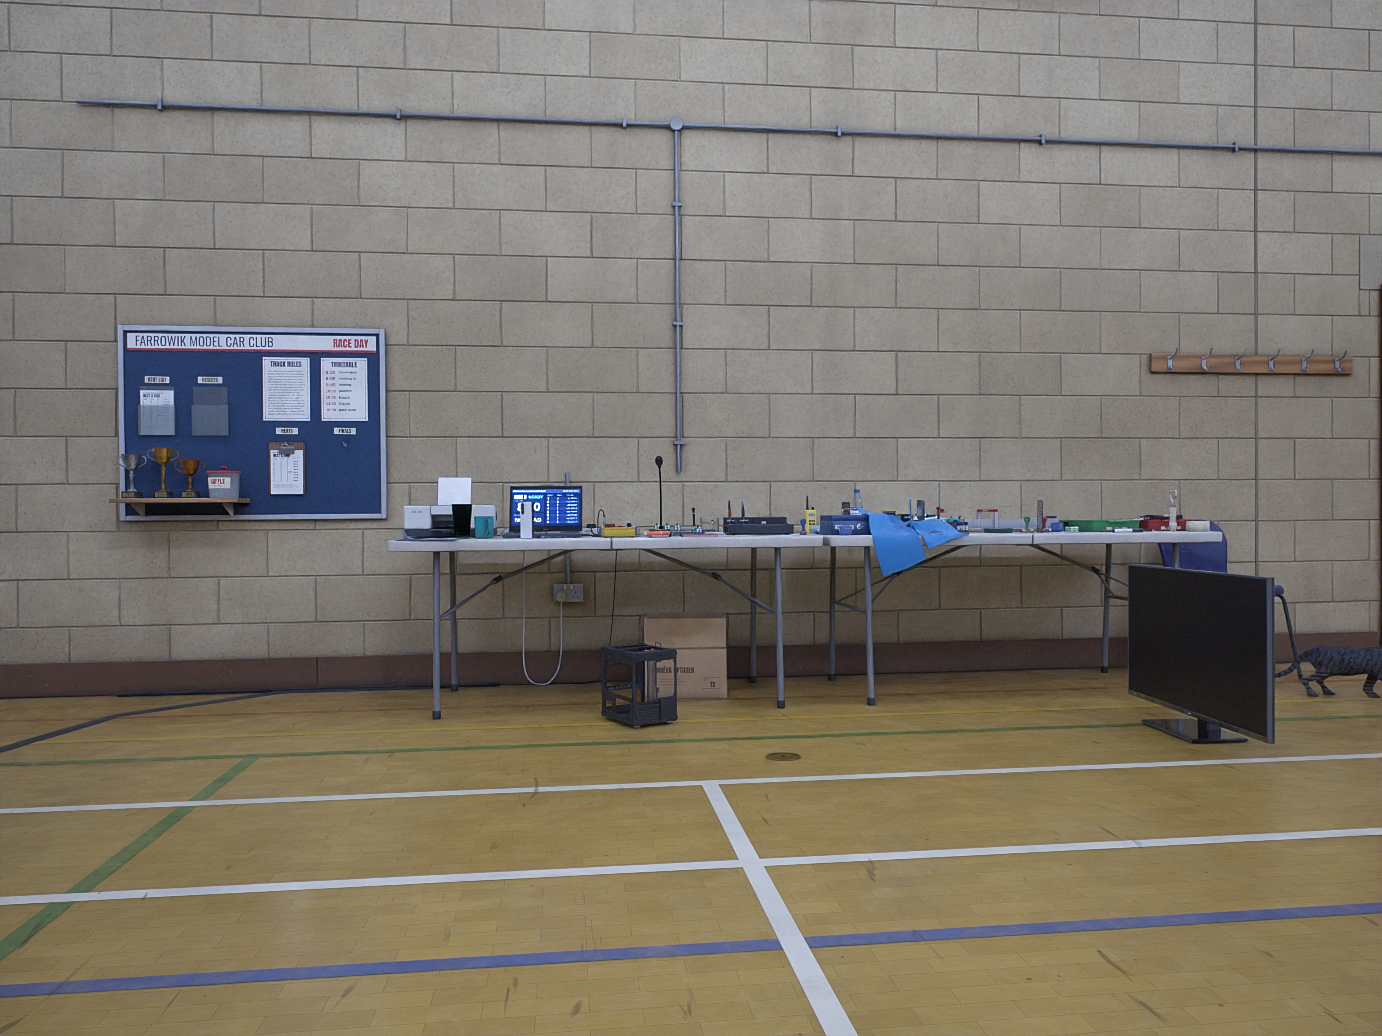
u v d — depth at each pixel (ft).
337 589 16.293
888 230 17.351
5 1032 5.461
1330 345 18.379
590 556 16.782
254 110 16.078
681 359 16.938
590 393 16.769
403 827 9.005
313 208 16.194
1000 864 7.941
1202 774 10.597
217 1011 5.675
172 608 15.988
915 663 17.412
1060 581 17.790
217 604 16.073
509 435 16.604
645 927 6.783
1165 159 17.956
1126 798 9.735
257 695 15.643
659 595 16.929
